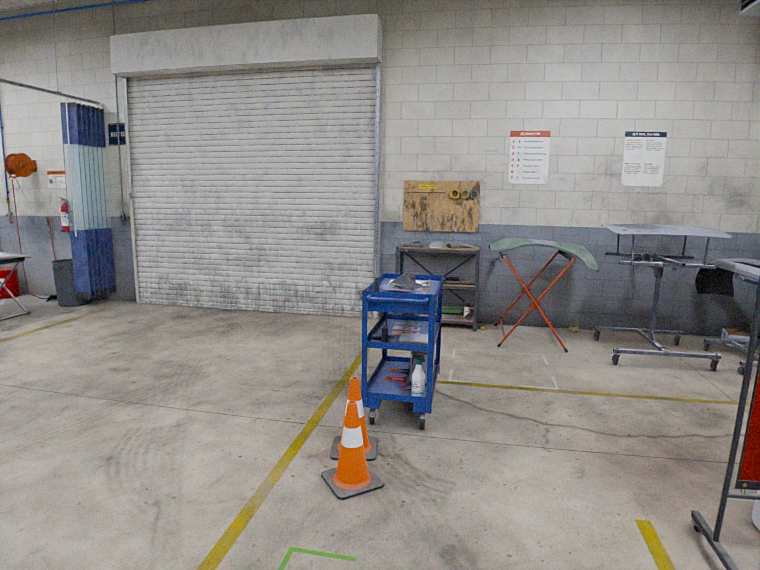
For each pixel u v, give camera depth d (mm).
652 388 3848
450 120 5535
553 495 2428
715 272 5100
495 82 5368
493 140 5482
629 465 2704
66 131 5881
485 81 5387
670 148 5133
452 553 2017
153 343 4863
